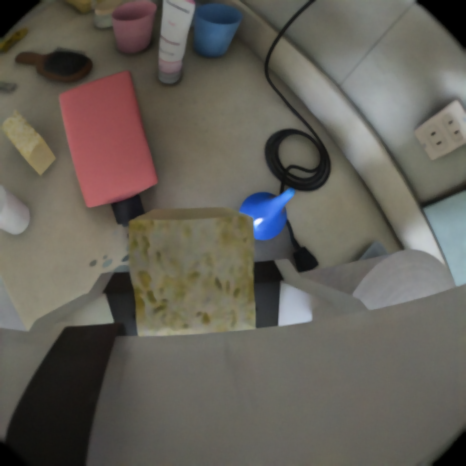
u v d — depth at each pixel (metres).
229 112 0.391
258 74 0.418
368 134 0.350
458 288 0.052
